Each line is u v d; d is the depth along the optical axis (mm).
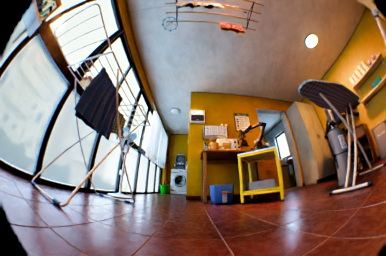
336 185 785
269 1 1044
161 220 563
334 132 856
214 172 2183
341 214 207
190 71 2458
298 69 2146
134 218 509
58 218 158
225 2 1190
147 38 1695
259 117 4064
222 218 654
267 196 1555
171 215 720
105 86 721
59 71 508
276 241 244
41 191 228
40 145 396
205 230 442
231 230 423
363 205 143
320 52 1583
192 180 2091
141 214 626
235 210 887
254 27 1523
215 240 330
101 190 1116
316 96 820
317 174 1788
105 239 204
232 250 246
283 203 836
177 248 262
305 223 299
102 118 728
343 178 662
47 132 468
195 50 2009
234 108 2884
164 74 2494
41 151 396
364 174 534
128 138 1623
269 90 2881
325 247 107
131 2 1031
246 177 2034
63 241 84
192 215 754
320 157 1935
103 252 139
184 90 2975
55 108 546
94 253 117
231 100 2994
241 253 221
